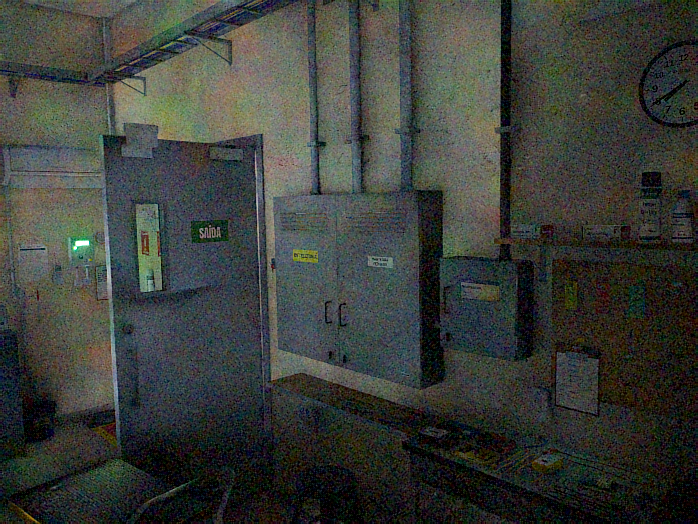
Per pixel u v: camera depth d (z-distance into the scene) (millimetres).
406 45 2402
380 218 2454
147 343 2910
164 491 2260
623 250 1873
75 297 4761
